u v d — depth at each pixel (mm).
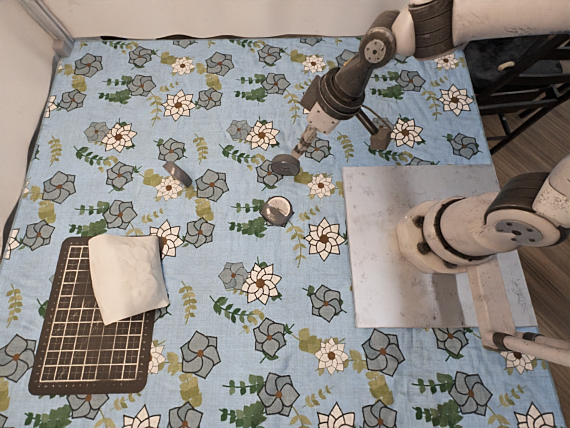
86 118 603
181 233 524
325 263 505
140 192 550
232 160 570
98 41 668
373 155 570
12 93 546
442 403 438
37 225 532
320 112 332
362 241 501
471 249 365
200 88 625
